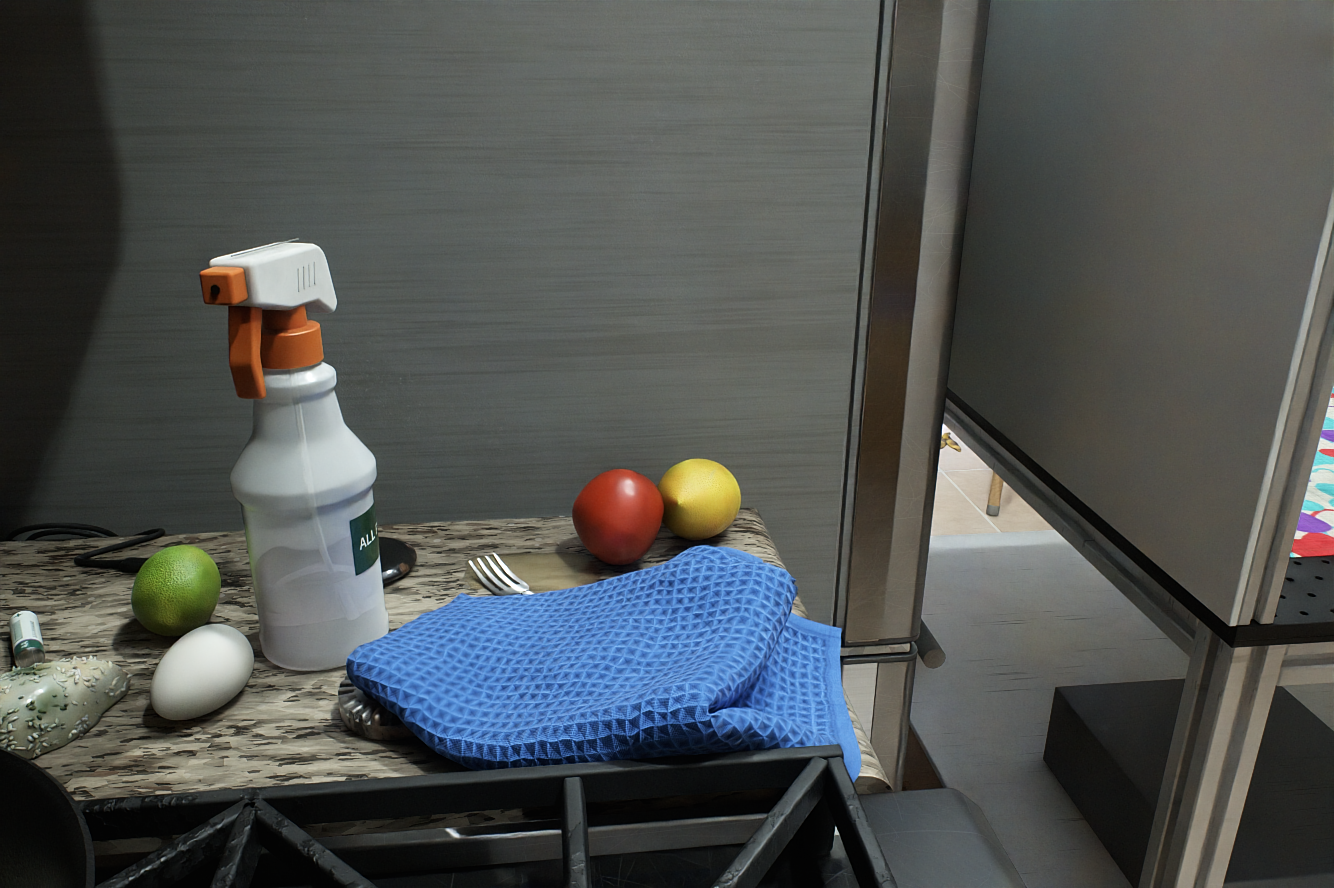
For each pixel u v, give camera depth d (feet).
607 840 1.561
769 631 1.679
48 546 2.354
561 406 2.772
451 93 2.453
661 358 2.758
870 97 2.582
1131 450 2.883
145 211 2.464
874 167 2.661
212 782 1.612
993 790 4.888
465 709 1.652
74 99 2.358
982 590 6.679
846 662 3.199
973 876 1.468
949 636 6.157
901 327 2.816
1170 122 2.651
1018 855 4.497
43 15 2.290
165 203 2.463
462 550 2.351
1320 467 3.432
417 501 2.821
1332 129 2.108
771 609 1.706
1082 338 3.127
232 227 2.502
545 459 2.822
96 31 2.314
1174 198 2.645
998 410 3.734
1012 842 4.570
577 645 1.741
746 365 2.795
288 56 2.380
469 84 2.450
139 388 2.616
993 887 1.449
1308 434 2.319
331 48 2.385
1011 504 9.769
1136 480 2.863
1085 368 3.116
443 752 1.605
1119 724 4.674
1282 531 2.410
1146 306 2.786
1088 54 3.036
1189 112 2.572
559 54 2.451
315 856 1.318
